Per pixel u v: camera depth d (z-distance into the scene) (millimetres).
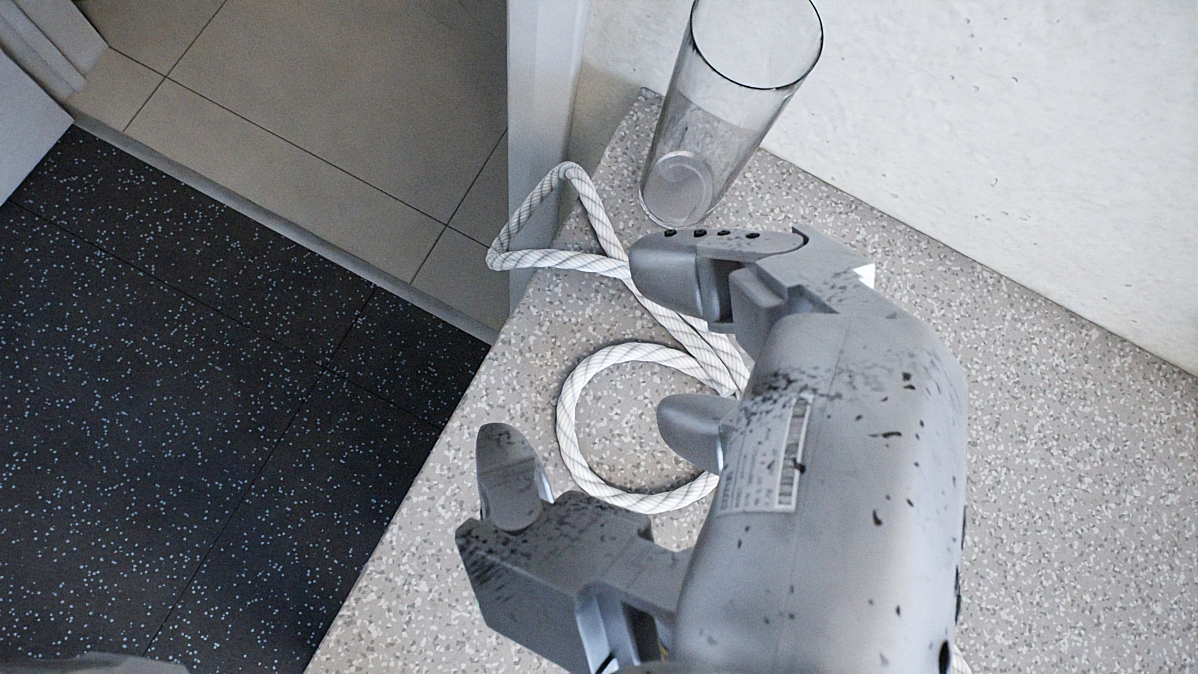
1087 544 448
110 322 1289
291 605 1221
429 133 1433
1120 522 453
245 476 1258
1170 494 461
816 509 112
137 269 1315
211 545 1229
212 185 1361
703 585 114
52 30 1274
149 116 1379
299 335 1320
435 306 1357
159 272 1318
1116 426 467
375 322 1340
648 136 476
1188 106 321
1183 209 370
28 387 1251
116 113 1373
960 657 415
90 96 1375
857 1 352
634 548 143
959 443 128
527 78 518
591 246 455
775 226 472
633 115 478
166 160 1362
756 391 134
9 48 1218
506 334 437
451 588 402
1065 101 347
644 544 144
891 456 113
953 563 114
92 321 1286
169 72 1404
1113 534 451
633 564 140
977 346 469
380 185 1399
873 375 127
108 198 1337
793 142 466
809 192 480
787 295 167
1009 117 371
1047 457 457
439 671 393
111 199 1337
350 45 1456
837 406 123
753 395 133
